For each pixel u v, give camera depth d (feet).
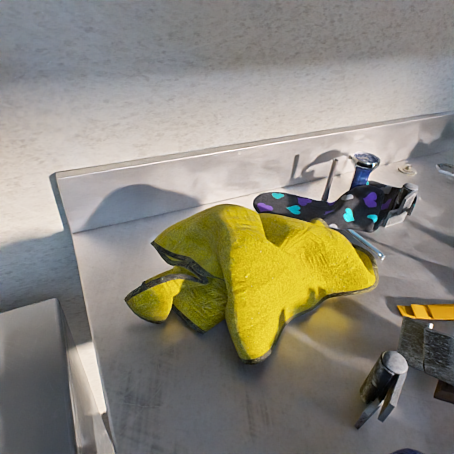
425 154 2.182
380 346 1.091
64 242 1.476
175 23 1.166
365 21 1.485
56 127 1.194
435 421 0.923
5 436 0.975
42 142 1.203
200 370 0.991
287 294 1.040
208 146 1.509
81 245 1.359
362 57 1.590
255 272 0.975
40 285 1.551
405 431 0.898
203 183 1.547
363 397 0.947
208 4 1.176
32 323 1.260
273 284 0.991
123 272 1.263
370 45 1.571
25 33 1.008
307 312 1.150
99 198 1.365
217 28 1.235
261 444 0.853
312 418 0.908
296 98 1.564
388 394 0.849
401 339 1.031
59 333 1.239
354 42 1.523
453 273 1.370
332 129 1.755
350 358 1.051
